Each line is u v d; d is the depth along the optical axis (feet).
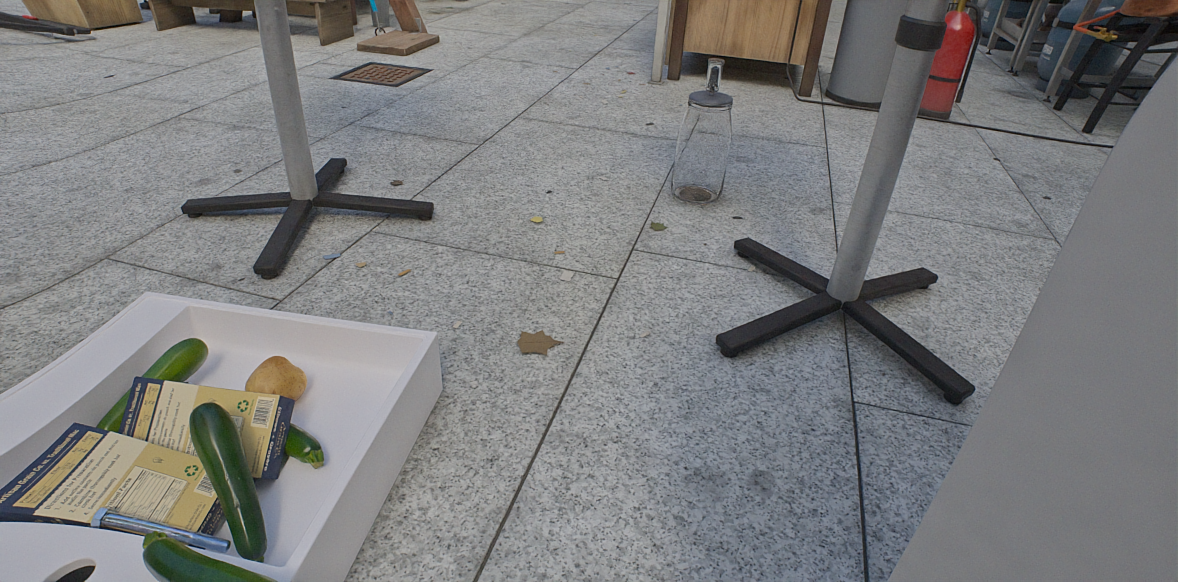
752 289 4.352
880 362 3.741
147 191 5.175
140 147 5.986
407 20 10.205
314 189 4.778
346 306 3.941
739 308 4.145
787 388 3.496
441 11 12.577
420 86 8.076
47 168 5.467
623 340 3.788
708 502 2.818
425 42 9.799
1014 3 12.400
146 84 7.767
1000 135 7.732
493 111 7.364
